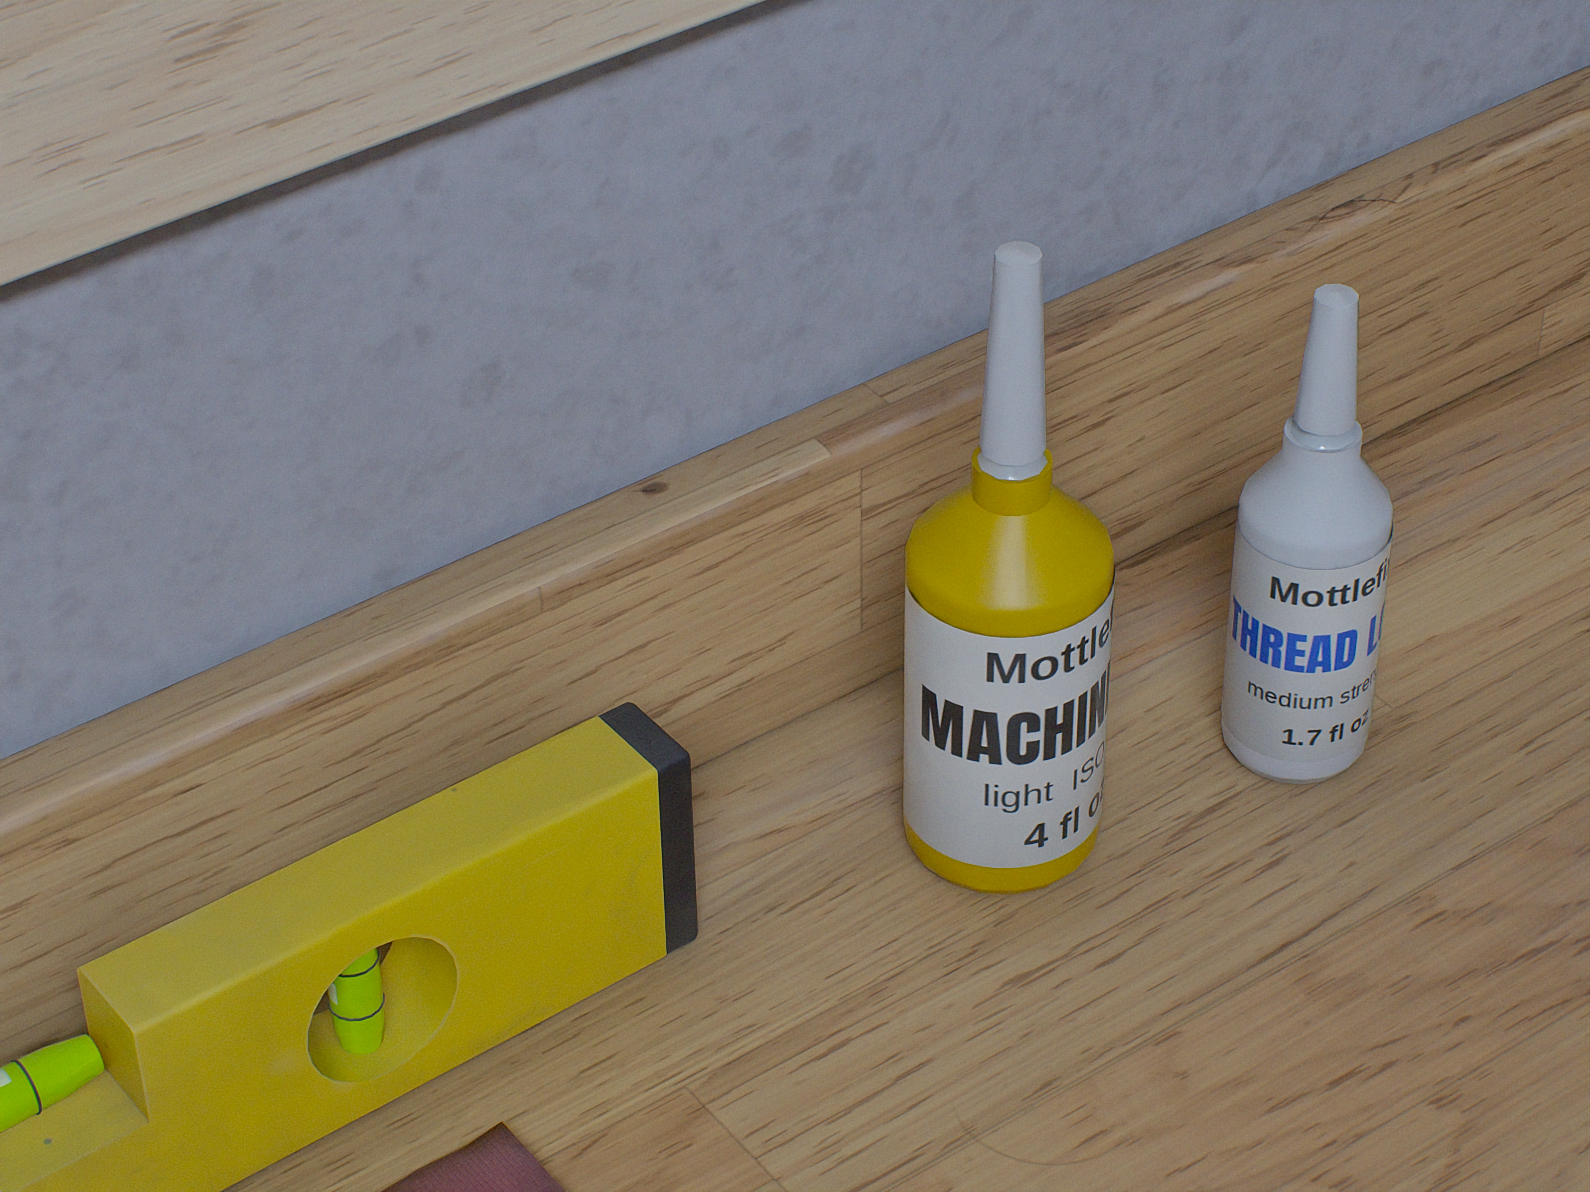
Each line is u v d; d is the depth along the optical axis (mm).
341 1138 709
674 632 763
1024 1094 716
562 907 717
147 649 707
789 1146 706
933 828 753
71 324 655
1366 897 758
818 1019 732
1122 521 836
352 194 679
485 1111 714
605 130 708
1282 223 830
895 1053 725
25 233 617
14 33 595
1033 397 696
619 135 711
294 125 639
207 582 707
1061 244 807
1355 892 759
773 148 738
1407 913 754
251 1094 689
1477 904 756
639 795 714
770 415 779
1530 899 756
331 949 682
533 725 751
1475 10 853
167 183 629
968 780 738
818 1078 720
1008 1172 700
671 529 747
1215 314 817
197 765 700
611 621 749
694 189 731
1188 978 740
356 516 722
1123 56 787
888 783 788
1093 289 810
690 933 747
